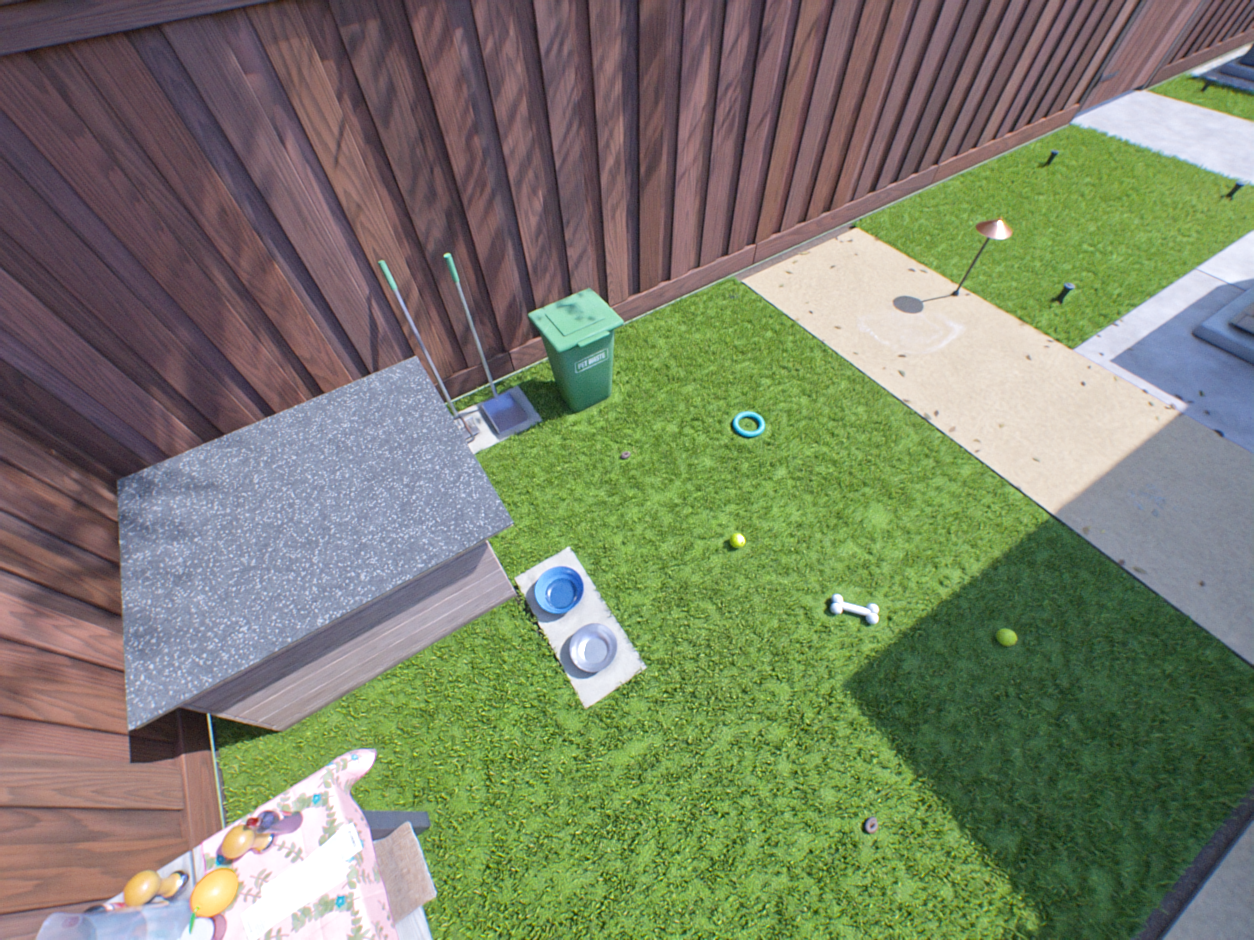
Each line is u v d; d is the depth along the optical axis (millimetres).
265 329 2097
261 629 1476
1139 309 3044
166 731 1739
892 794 1693
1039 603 2046
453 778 1797
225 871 1021
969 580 2126
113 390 1936
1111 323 2978
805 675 1941
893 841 1638
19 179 1443
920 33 2863
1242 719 1788
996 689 1882
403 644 1943
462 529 1638
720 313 3159
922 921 1524
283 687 1703
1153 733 1777
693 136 2536
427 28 1699
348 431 1904
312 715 1938
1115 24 3826
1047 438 2528
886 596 2103
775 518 2330
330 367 2349
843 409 2686
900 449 2528
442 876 1639
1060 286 3196
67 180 1495
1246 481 2337
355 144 1817
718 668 1970
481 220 2254
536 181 2265
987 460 2469
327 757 1853
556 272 2681
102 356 1844
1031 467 2434
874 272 3365
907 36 2839
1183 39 4552
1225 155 4045
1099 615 2019
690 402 2753
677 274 3158
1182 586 2071
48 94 1366
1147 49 4338
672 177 2661
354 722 1917
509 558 2281
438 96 1848
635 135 2385
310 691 1818
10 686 1326
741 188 2947
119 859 1364
